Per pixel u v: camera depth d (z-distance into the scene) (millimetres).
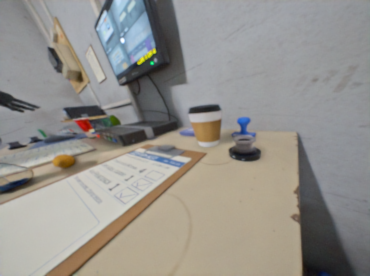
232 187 122
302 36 202
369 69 178
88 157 267
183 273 64
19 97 1119
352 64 185
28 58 1125
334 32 182
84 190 142
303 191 322
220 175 144
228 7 242
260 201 102
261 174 136
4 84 1052
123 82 499
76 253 78
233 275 61
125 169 182
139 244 81
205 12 270
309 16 189
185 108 447
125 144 307
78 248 80
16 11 1045
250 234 78
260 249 70
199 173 153
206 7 264
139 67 391
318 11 182
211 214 95
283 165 148
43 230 96
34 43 1138
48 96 1250
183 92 417
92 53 688
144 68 378
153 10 275
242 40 253
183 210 102
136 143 332
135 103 624
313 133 252
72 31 724
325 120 232
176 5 300
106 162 217
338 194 276
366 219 266
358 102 198
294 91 240
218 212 96
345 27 174
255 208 96
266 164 154
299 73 224
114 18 355
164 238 82
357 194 255
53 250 80
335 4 171
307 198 324
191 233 83
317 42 195
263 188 115
